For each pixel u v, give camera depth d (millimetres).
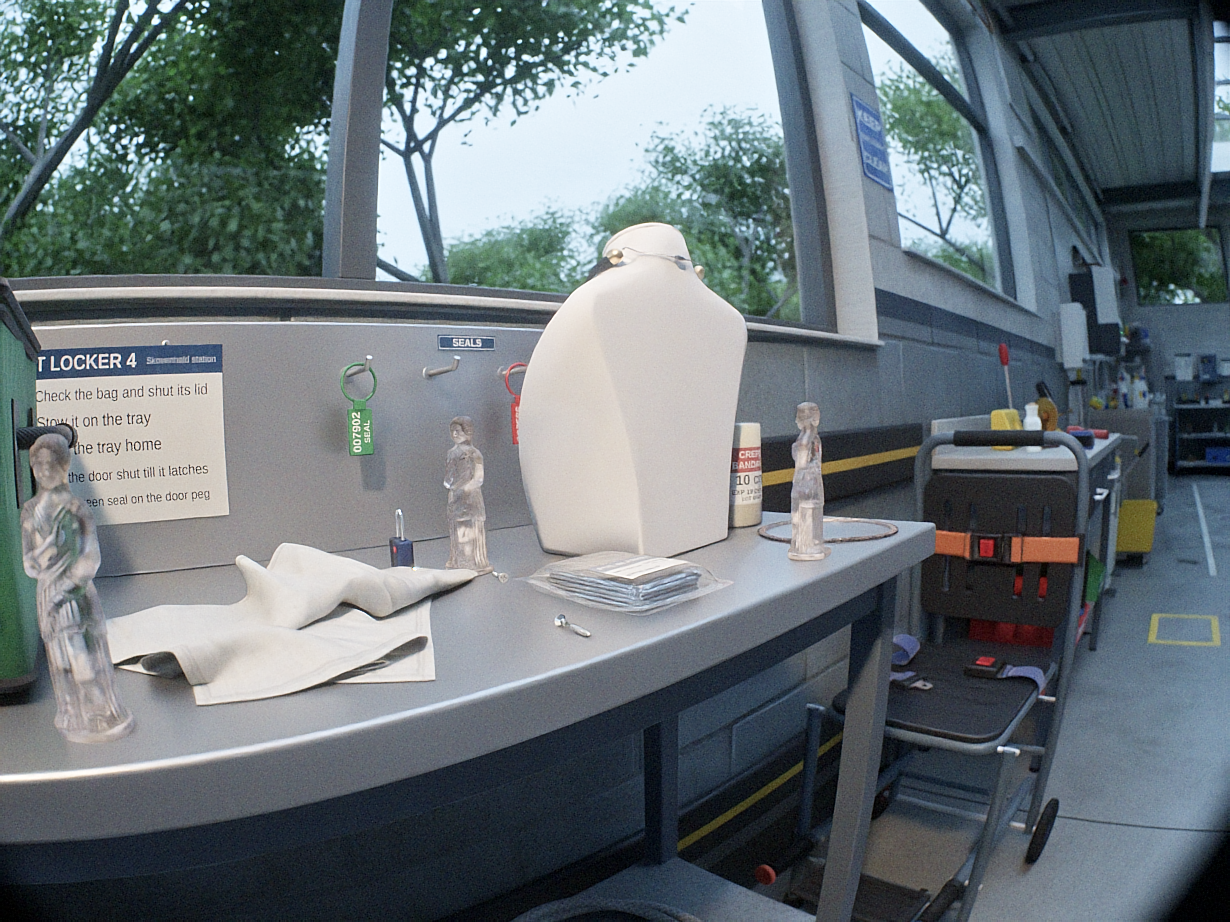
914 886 1049
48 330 432
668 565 436
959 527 1219
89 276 560
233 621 346
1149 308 6379
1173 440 6218
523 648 348
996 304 2138
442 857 721
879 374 1427
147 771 186
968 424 1789
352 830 273
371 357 585
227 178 5054
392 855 675
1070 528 1027
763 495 1083
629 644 348
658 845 842
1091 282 3349
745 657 465
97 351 463
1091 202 5777
